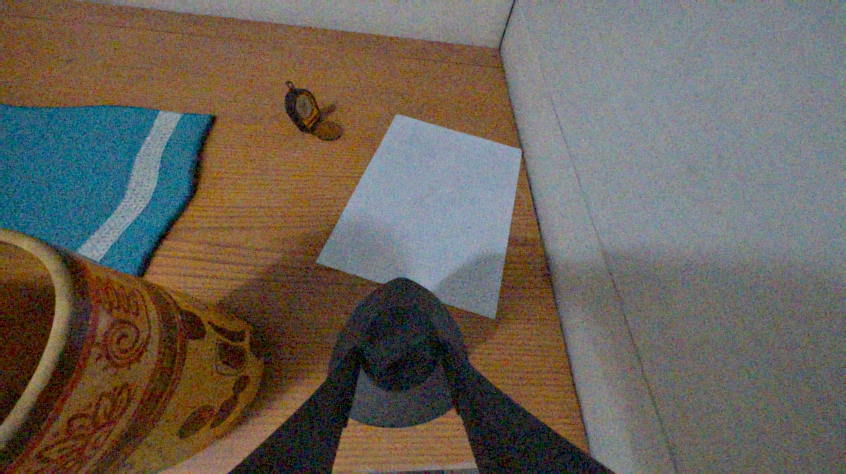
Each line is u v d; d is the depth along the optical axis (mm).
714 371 154
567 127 309
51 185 308
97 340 104
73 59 415
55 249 109
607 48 251
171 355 138
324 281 294
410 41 541
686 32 179
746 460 138
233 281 284
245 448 222
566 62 317
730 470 145
